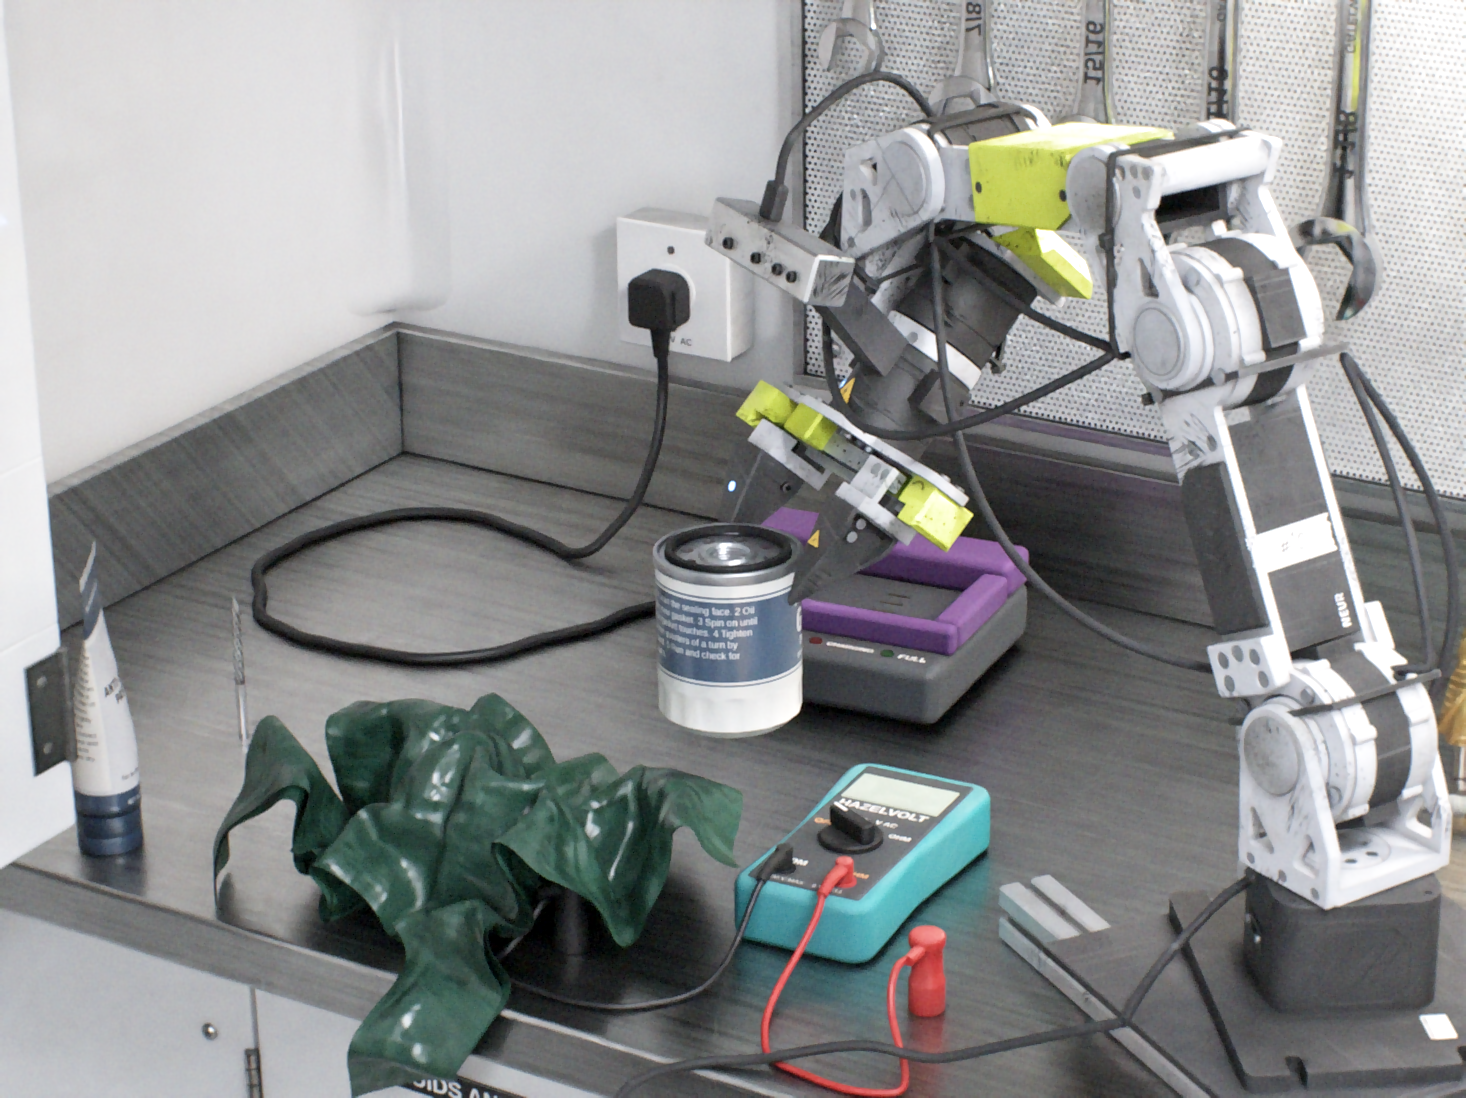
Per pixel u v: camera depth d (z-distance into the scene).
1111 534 2.277
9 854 1.850
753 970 1.873
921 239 1.913
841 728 2.136
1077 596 2.305
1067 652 2.231
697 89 2.350
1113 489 2.266
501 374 2.488
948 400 1.837
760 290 2.375
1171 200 1.775
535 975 1.870
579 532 2.418
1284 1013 1.734
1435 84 2.083
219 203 2.360
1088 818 2.026
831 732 2.131
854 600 2.207
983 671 2.184
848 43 2.276
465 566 2.367
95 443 2.300
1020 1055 1.791
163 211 2.314
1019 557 1.805
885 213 1.871
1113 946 1.816
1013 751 2.105
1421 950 1.725
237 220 2.379
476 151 2.459
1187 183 1.706
